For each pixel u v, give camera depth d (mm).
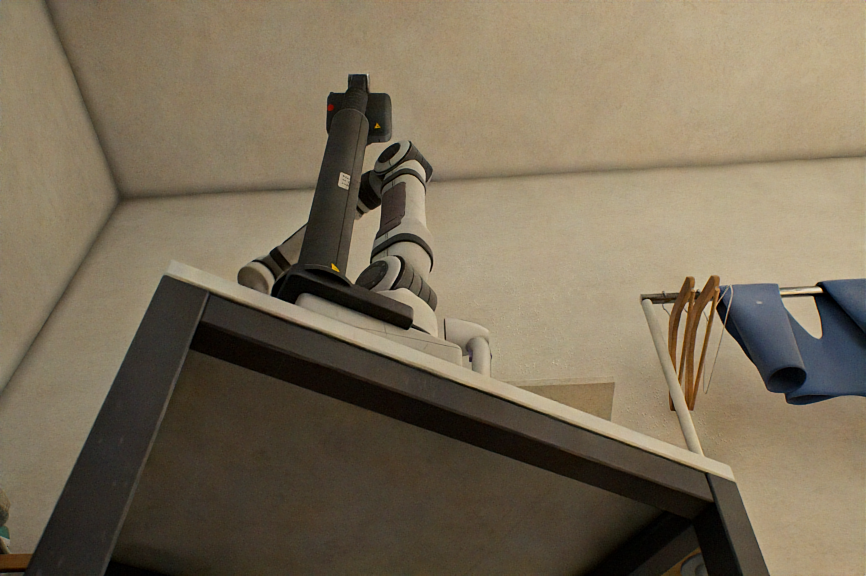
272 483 617
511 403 553
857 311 1552
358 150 972
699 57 2252
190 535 666
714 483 591
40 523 1570
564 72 2286
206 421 570
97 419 386
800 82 2297
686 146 2437
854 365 1492
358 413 562
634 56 2252
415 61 2271
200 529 660
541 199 2393
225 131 2425
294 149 2462
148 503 637
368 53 2257
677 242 2164
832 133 2402
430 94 2336
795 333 1577
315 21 2199
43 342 2025
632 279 2049
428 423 524
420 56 2261
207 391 549
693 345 1608
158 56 2272
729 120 2378
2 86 1950
